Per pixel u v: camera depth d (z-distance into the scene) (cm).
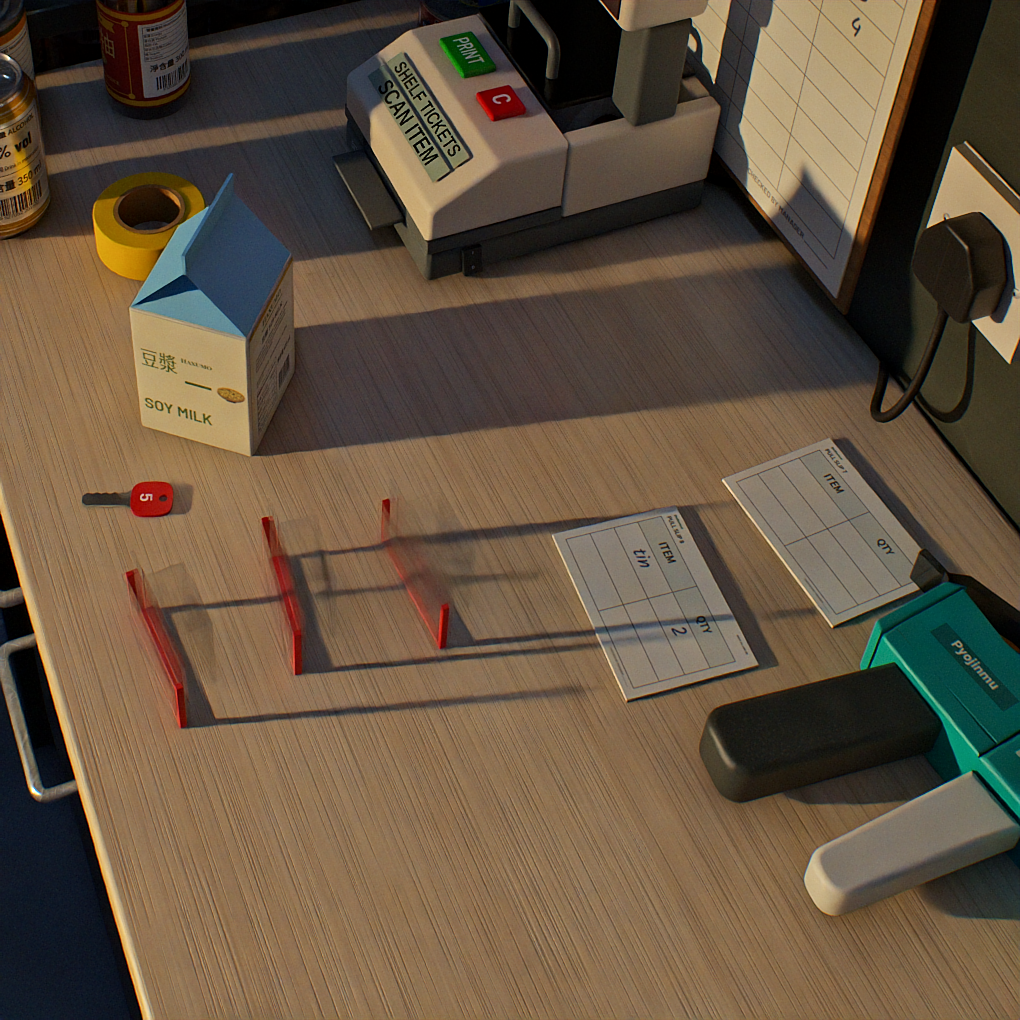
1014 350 90.0
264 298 93.2
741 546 93.7
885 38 90.4
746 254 110.5
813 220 101.6
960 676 83.1
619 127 105.6
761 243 111.3
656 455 98.3
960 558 93.3
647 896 79.2
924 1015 75.4
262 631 89.4
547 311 106.6
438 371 102.8
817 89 97.8
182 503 95.4
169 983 76.0
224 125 119.4
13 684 139.5
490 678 87.5
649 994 75.9
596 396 101.5
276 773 83.5
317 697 86.5
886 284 101.7
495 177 103.5
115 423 99.5
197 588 91.3
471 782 83.2
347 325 105.5
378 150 110.3
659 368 103.2
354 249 110.4
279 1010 75.2
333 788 82.9
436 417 100.2
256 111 120.6
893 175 98.4
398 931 77.8
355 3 130.1
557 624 89.9
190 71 123.8
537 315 106.3
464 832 81.3
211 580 91.6
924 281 92.2
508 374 102.7
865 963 77.0
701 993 75.9
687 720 85.8
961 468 97.8
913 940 77.8
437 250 105.9
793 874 80.0
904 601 91.2
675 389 102.0
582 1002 75.6
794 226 103.8
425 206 104.1
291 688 86.9
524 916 78.4
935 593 86.6
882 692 83.0
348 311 106.4
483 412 100.5
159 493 95.6
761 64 103.0
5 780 179.1
